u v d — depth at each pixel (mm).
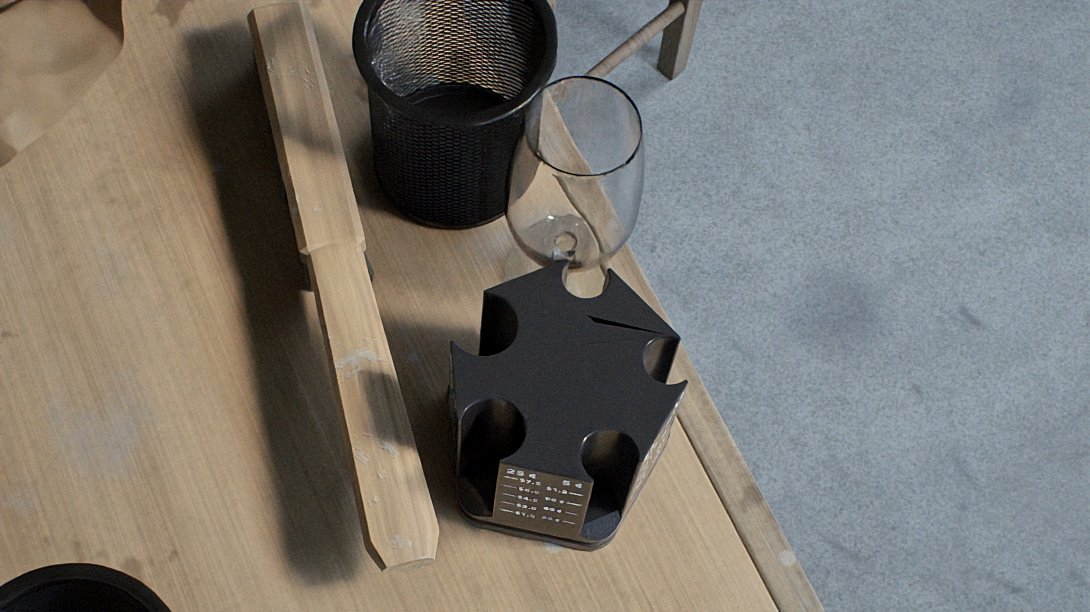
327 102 669
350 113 716
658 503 649
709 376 1638
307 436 653
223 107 714
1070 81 1811
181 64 722
